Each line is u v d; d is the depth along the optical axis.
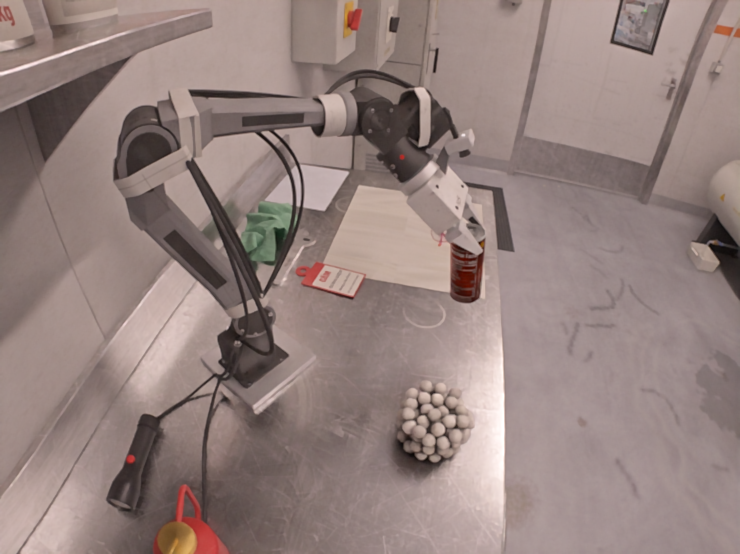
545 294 2.220
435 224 0.581
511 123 3.073
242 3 0.822
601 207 3.063
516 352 1.893
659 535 1.198
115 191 0.588
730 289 2.373
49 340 0.489
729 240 2.642
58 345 0.507
